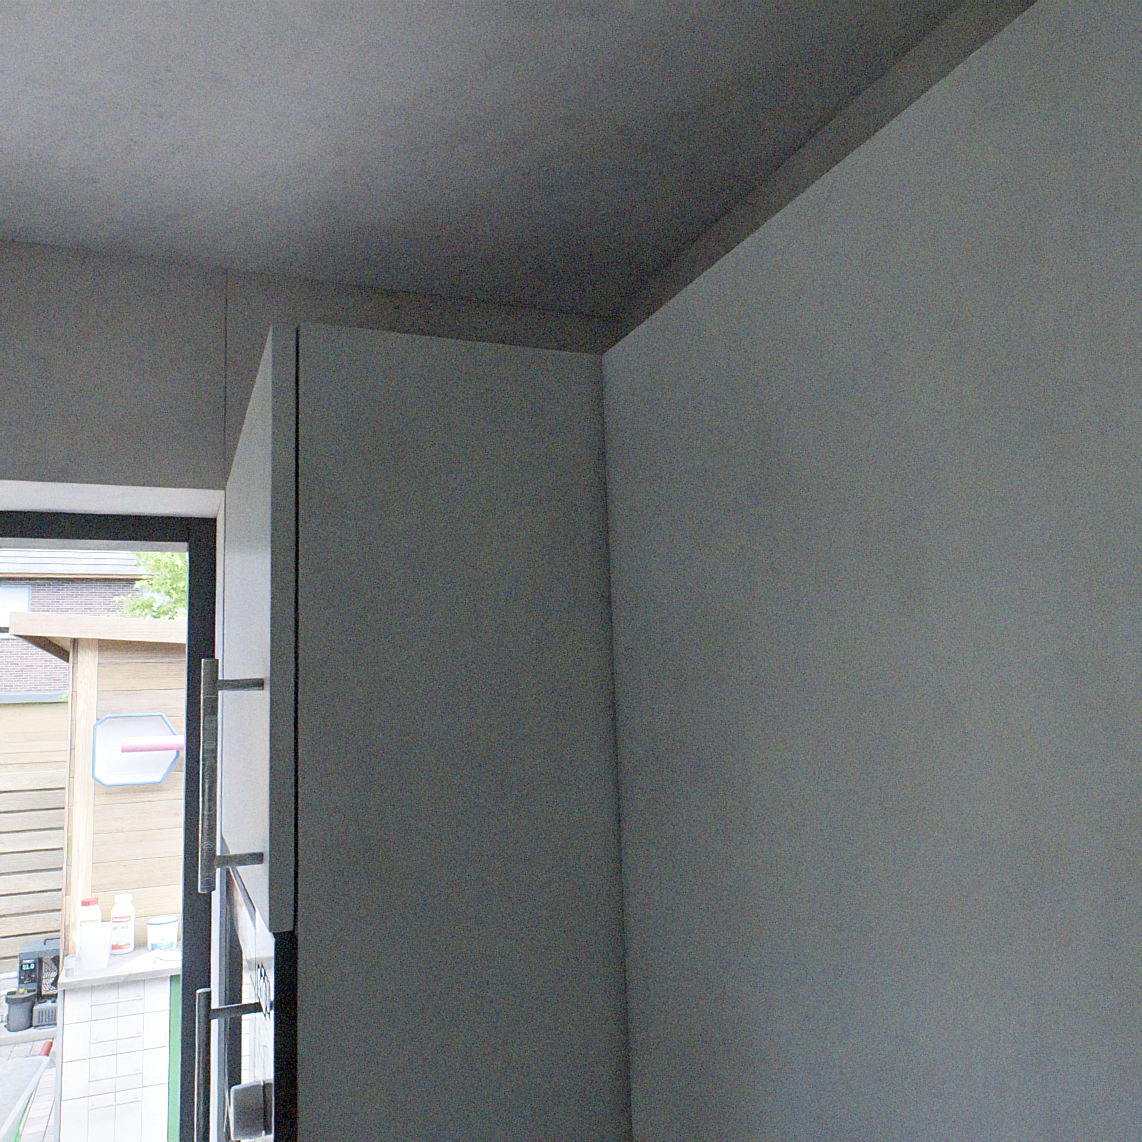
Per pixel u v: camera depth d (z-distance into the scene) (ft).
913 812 1.576
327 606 2.378
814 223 1.848
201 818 2.336
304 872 2.276
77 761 14.183
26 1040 18.924
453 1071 2.347
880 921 1.643
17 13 2.885
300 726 2.316
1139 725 1.214
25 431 4.177
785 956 1.891
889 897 1.624
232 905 3.542
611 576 2.662
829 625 1.784
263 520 2.528
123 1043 12.704
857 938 1.697
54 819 22.783
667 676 2.355
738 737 2.059
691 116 3.522
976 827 1.454
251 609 2.832
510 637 2.549
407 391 2.529
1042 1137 1.335
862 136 3.408
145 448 4.354
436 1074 2.330
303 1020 2.233
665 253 4.610
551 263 4.673
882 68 3.287
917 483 1.581
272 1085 2.212
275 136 3.553
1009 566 1.405
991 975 1.422
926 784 1.550
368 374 2.495
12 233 4.196
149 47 3.054
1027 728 1.371
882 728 1.647
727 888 2.089
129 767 14.395
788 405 1.915
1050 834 1.332
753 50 3.171
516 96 3.369
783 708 1.912
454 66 3.198
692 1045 2.213
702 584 2.209
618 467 2.633
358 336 2.498
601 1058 2.493
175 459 4.397
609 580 2.681
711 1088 2.134
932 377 1.554
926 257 1.571
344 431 2.451
